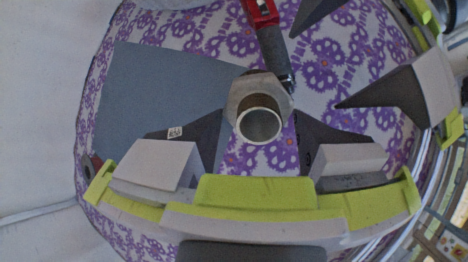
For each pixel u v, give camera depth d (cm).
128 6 33.5
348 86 21.7
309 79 23.2
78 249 22.0
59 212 27.5
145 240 31.6
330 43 22.2
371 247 16.8
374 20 19.5
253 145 25.3
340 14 21.4
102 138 34.3
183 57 28.1
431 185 12.8
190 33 27.9
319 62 22.8
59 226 21.7
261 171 25.0
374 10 19.2
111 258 32.5
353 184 5.7
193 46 27.7
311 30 22.9
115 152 32.8
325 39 22.4
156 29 30.0
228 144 26.2
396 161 19.2
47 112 25.0
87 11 24.6
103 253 31.3
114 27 34.5
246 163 25.5
